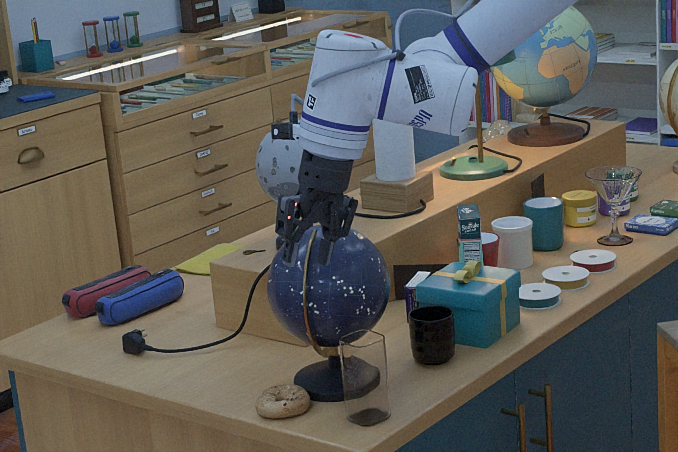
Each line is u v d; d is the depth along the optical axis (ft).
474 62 6.642
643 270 8.887
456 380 7.392
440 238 9.005
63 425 8.329
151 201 14.928
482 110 18.635
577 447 8.619
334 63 6.252
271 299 7.200
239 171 15.987
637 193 10.292
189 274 9.494
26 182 13.680
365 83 6.255
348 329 7.092
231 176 15.890
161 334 8.425
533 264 9.099
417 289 7.912
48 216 13.951
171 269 8.996
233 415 7.200
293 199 6.431
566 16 10.121
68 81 14.806
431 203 9.151
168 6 17.381
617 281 8.656
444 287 7.849
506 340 7.874
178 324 8.568
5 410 14.088
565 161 10.203
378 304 7.139
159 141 14.917
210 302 8.908
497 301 7.804
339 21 18.350
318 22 18.580
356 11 18.069
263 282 8.091
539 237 9.295
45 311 14.067
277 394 7.226
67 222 14.158
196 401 7.411
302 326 7.093
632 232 9.573
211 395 7.471
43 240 13.937
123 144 14.508
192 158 15.349
